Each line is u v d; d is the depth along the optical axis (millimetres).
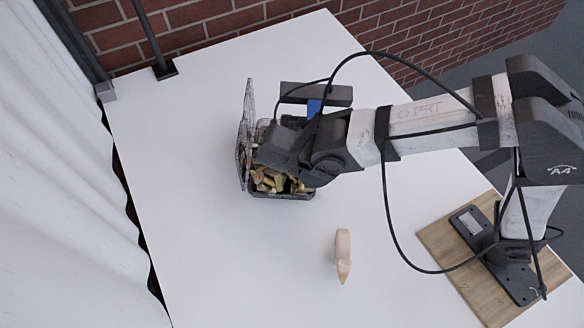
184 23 981
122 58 971
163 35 978
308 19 1063
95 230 478
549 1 1975
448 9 1553
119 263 543
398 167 785
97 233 483
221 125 845
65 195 427
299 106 879
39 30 644
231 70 945
